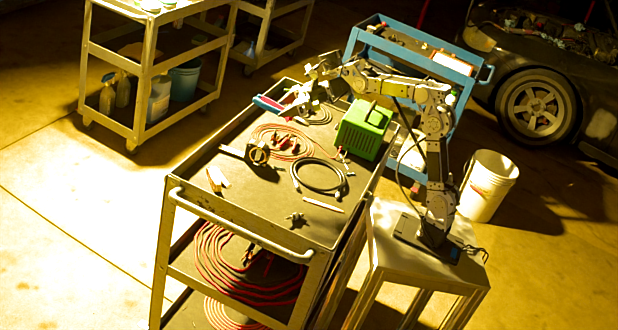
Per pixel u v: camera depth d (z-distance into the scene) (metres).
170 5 2.627
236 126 1.872
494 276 2.923
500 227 3.347
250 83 4.080
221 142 1.766
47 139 2.897
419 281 1.475
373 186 2.291
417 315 1.954
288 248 1.504
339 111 2.162
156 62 2.826
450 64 3.073
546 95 4.272
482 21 4.400
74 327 1.985
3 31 3.821
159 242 1.637
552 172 4.220
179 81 3.236
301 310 1.546
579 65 3.964
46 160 2.750
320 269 1.451
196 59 3.372
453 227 1.680
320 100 1.576
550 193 3.910
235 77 4.101
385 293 2.610
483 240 3.183
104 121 2.901
